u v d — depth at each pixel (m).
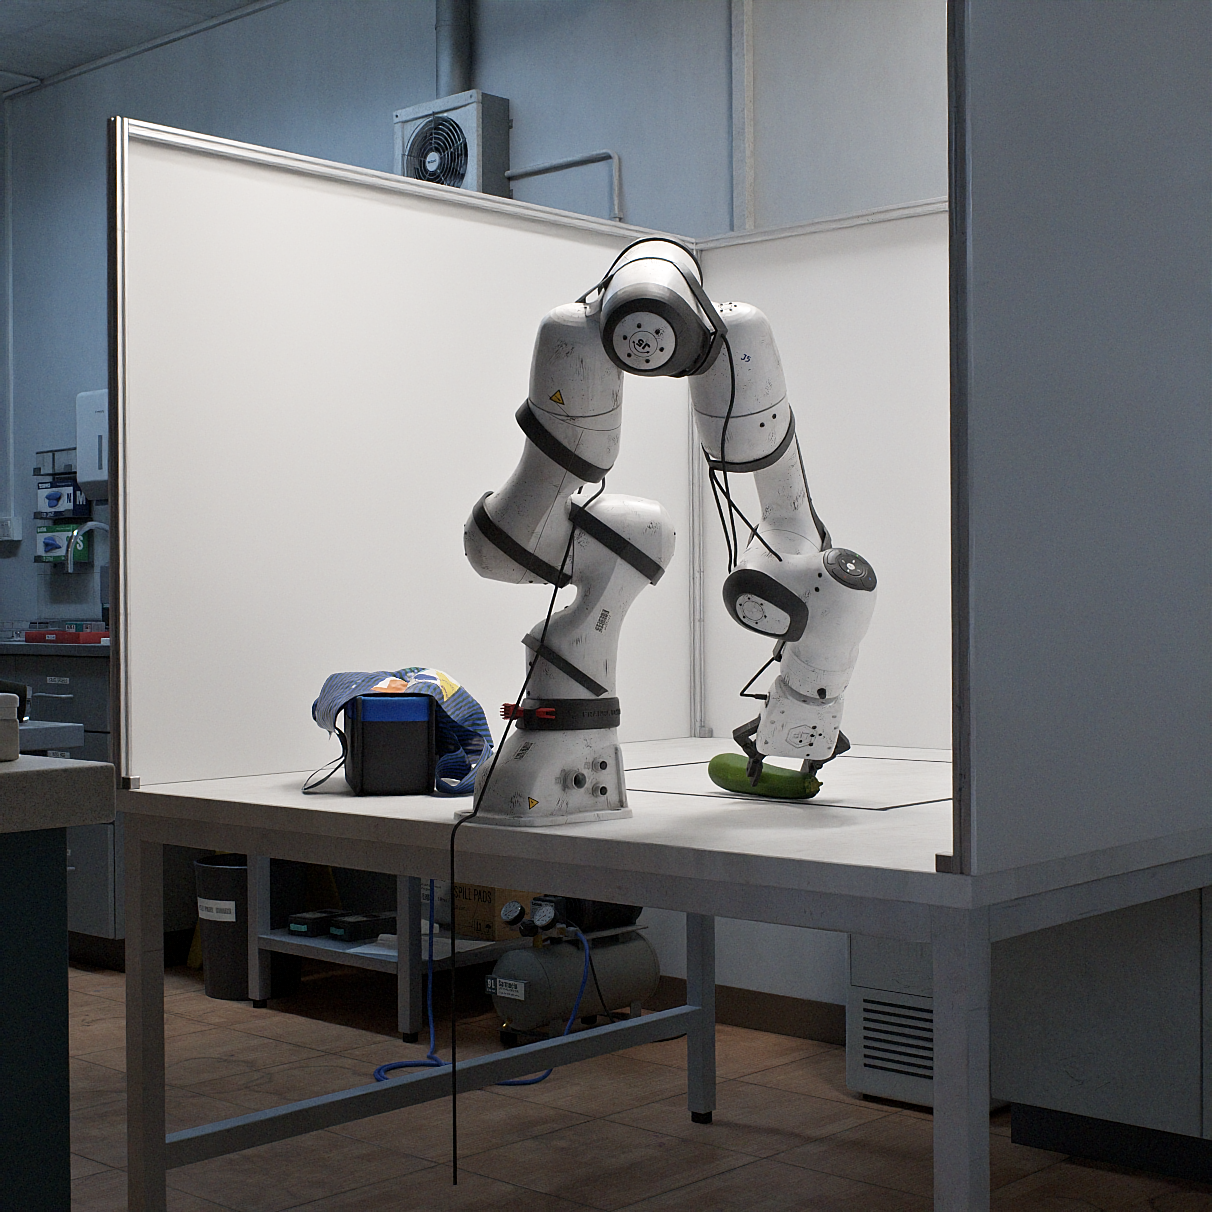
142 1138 2.698
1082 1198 3.150
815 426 3.496
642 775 2.863
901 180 4.137
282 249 2.948
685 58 4.550
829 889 1.898
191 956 5.234
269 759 2.927
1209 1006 3.144
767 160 4.385
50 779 0.942
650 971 4.400
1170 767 2.084
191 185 2.824
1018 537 1.845
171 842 2.646
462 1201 3.162
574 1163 3.373
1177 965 3.182
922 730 3.348
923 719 3.347
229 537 2.873
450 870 2.274
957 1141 1.814
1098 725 1.963
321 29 5.475
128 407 2.719
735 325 2.148
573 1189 3.223
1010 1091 3.399
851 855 1.941
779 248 3.547
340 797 2.567
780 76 4.358
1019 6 1.851
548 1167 3.350
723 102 4.472
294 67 5.561
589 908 4.291
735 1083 3.928
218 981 4.800
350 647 3.047
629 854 2.073
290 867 4.817
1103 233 1.975
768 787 2.506
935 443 3.326
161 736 2.782
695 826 2.204
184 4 5.668
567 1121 3.648
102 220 6.249
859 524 3.433
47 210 6.476
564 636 2.301
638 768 2.981
